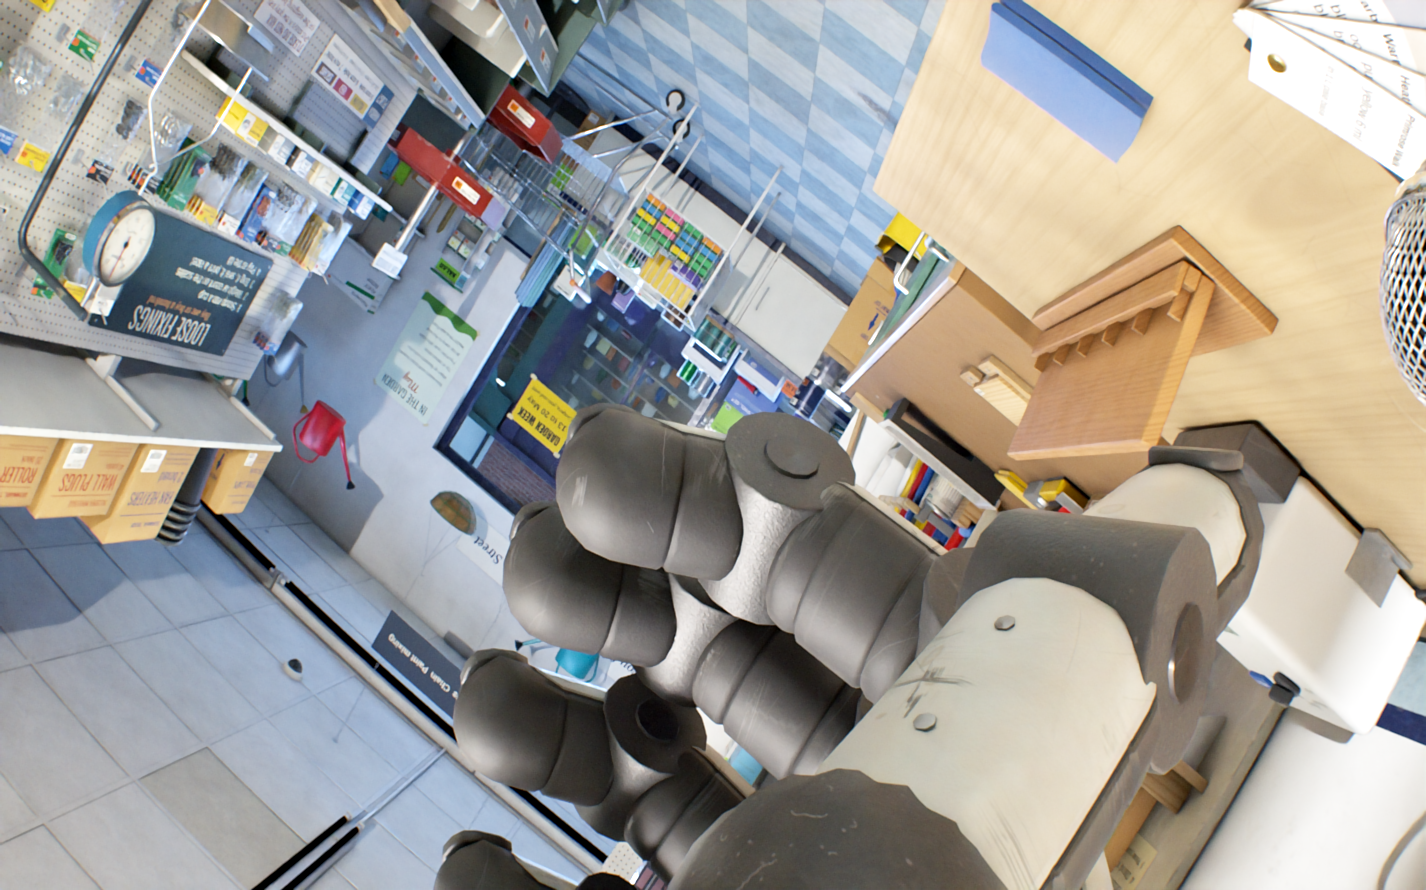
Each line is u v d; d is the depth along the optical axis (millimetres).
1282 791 1011
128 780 3420
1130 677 98
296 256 3656
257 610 5581
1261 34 388
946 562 147
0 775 2850
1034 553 113
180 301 3200
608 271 7220
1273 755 1069
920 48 2976
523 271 7020
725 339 6900
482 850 174
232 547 5962
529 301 7374
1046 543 113
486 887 169
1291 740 1049
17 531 4159
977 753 88
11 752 2990
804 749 167
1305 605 780
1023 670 95
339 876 3990
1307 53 374
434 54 3250
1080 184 690
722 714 175
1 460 2278
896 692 101
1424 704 841
